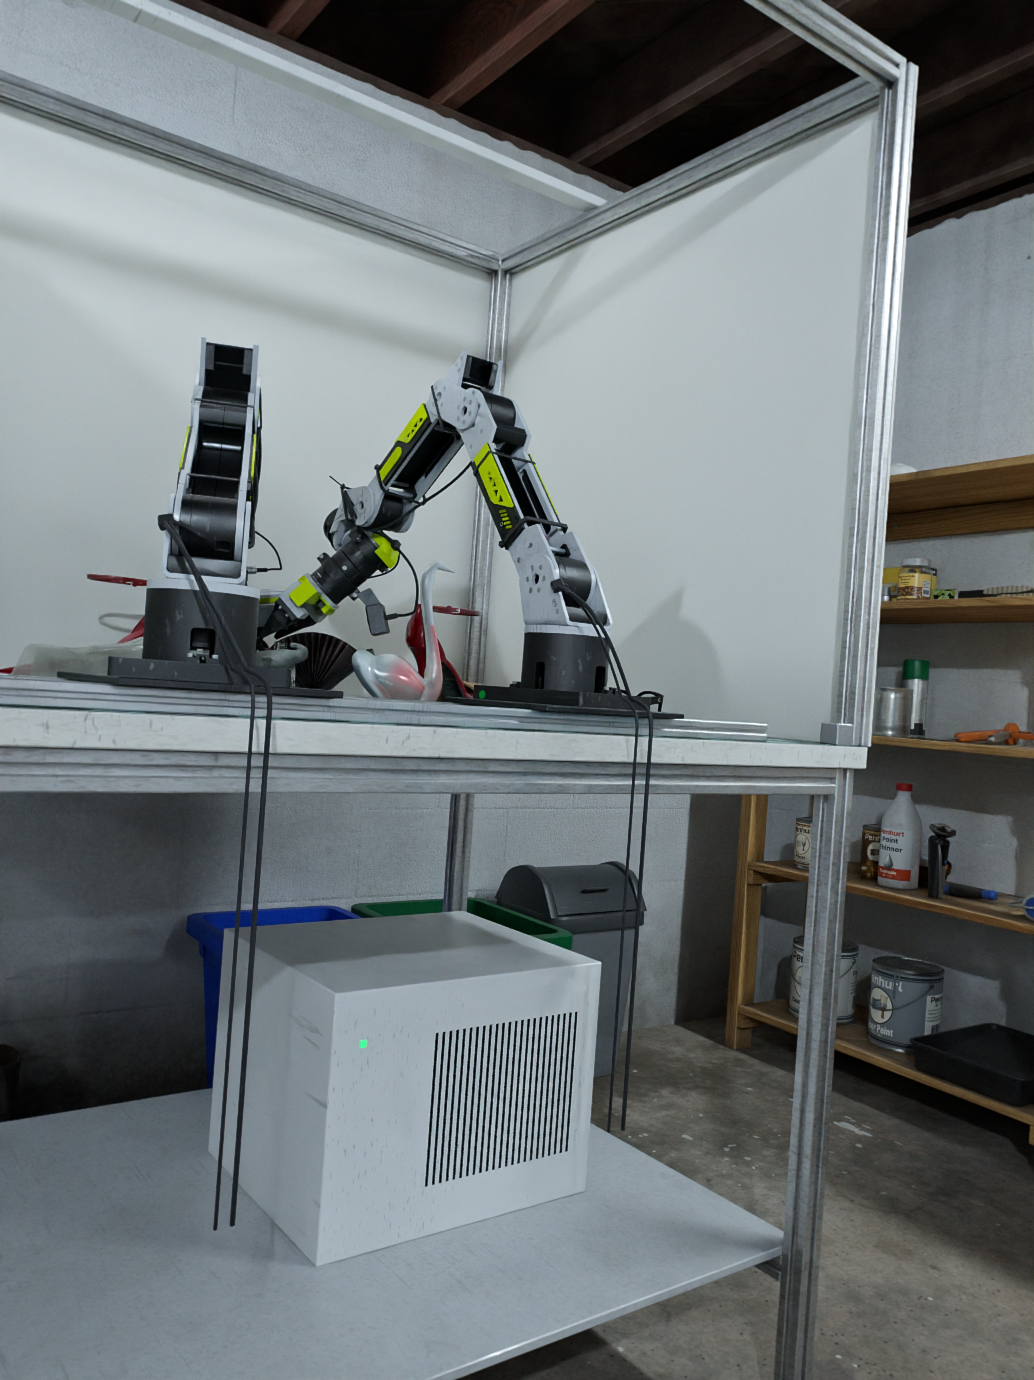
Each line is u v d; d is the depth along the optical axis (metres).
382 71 2.552
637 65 2.581
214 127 2.211
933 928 2.776
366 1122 1.260
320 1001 1.259
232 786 0.870
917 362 2.921
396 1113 1.284
